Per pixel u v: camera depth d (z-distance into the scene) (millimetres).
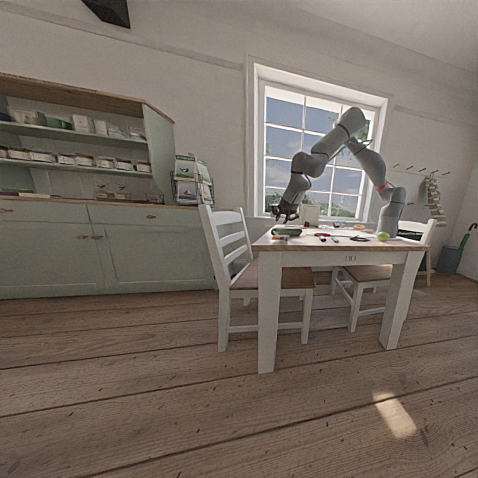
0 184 905
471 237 1748
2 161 863
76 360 596
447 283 1539
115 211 881
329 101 1383
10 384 503
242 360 630
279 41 1119
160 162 1027
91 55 943
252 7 1001
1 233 807
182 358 623
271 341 551
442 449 419
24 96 899
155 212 924
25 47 882
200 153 1183
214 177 1243
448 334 846
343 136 465
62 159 915
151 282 1016
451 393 557
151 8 948
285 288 627
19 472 345
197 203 1056
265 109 1317
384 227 694
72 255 895
